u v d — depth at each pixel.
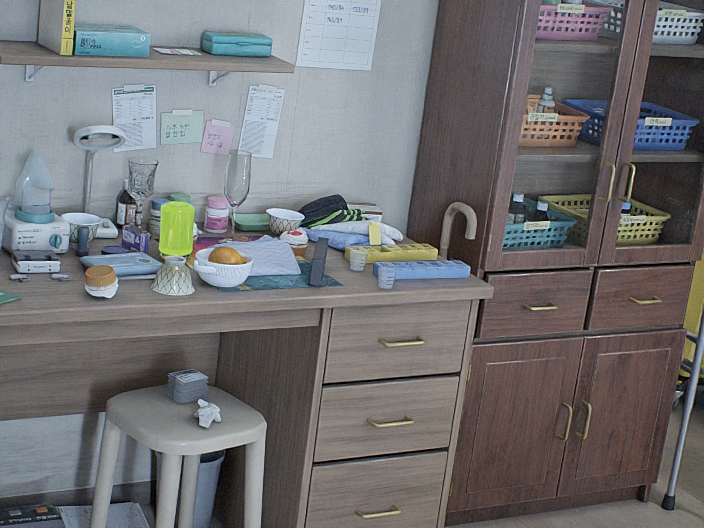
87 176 3.420
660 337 3.994
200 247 3.421
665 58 4.046
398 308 3.344
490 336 3.711
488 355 3.724
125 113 3.456
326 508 3.421
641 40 3.650
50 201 3.436
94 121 3.428
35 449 3.615
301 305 3.181
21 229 3.170
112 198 3.509
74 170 3.441
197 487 3.629
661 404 4.075
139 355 3.621
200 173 3.600
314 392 3.305
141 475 3.783
